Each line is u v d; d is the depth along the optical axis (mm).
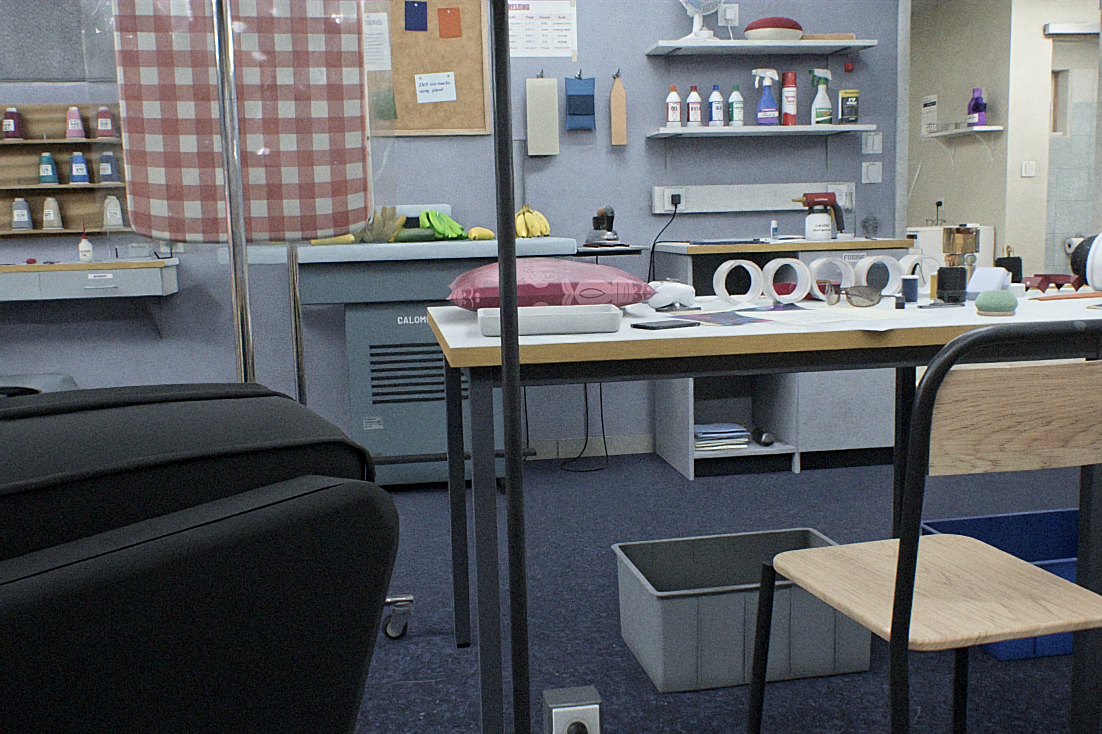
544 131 4209
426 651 2474
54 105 3957
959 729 1792
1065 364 1234
